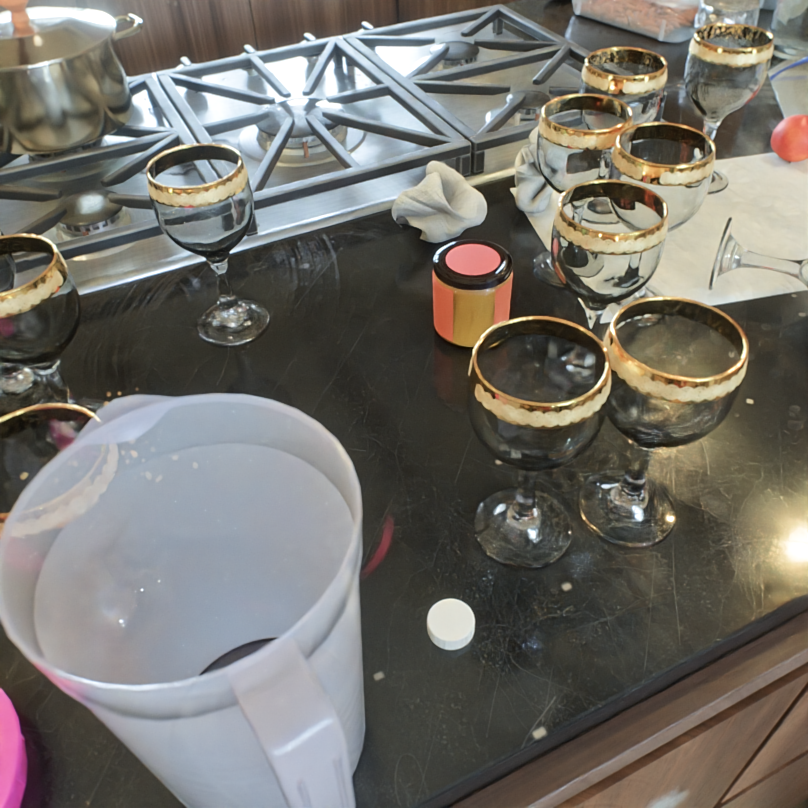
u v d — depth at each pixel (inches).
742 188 35.09
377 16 98.89
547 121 26.11
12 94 33.50
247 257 32.32
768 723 24.33
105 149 35.99
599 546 21.25
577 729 18.27
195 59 92.34
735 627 19.36
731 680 19.45
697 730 20.85
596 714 18.18
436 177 30.87
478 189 35.85
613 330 17.75
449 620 19.24
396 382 26.38
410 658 19.04
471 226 31.41
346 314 29.25
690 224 33.03
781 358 26.63
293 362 27.32
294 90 44.61
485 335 17.85
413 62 47.15
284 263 31.91
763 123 39.87
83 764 17.44
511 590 20.34
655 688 19.03
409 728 17.79
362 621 19.82
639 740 18.45
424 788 16.83
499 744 17.46
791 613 20.30
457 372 26.65
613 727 18.69
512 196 35.28
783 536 21.29
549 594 20.21
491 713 17.98
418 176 36.63
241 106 43.21
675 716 18.84
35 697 18.62
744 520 21.73
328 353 27.62
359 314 29.23
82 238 30.29
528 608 19.93
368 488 23.02
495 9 48.58
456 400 25.64
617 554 21.04
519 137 36.22
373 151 38.67
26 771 17.36
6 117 34.27
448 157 35.15
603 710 18.23
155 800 16.83
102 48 34.89
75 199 33.68
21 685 18.86
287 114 39.36
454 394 25.86
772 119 40.17
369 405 25.61
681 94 42.82
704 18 44.67
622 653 18.95
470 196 31.13
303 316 29.25
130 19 37.96
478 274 25.47
